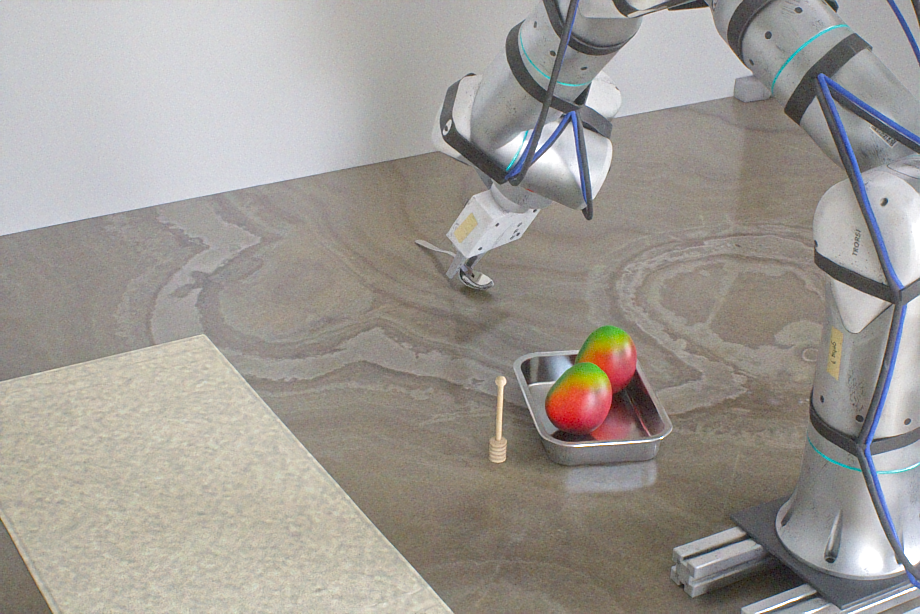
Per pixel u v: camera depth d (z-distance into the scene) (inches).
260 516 71.86
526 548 70.65
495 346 86.22
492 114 77.62
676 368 84.74
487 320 88.71
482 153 79.65
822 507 66.37
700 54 117.11
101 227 97.52
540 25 72.98
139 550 69.36
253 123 101.50
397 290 91.48
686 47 116.19
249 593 67.05
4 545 69.53
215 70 98.67
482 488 74.59
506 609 66.91
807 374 84.57
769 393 82.77
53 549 69.18
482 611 66.75
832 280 62.18
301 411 79.95
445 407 80.69
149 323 87.28
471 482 75.00
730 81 119.61
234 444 76.89
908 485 65.43
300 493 73.53
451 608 66.86
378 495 73.85
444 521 72.24
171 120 98.60
